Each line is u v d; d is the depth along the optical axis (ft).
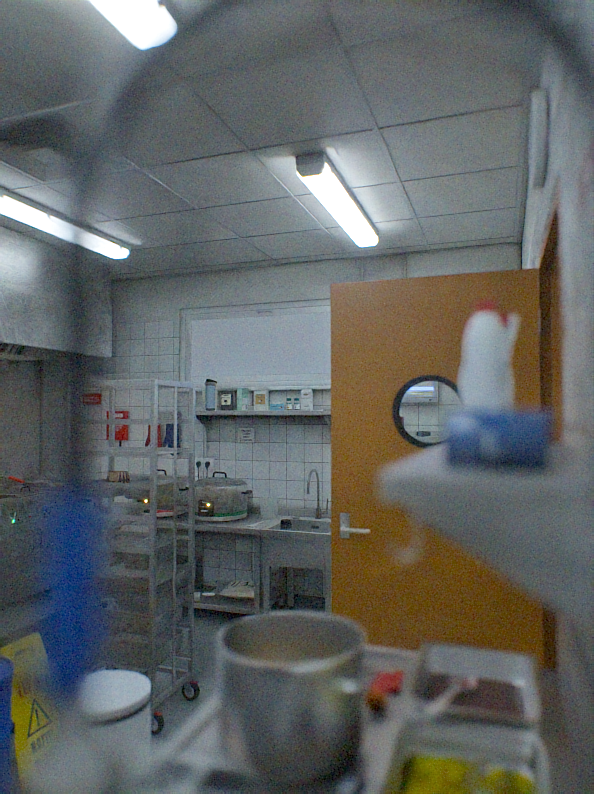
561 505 2.061
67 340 1.154
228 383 16.041
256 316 15.834
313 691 3.254
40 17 5.866
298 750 3.227
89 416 1.174
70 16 5.851
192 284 16.428
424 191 10.443
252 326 15.879
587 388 3.352
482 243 13.622
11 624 1.211
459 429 2.391
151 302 16.866
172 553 10.181
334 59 6.560
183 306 16.504
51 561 1.127
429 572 7.677
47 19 5.895
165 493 10.000
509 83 7.038
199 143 8.596
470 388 3.278
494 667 4.491
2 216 11.728
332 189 9.542
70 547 1.123
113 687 6.446
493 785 3.160
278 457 15.374
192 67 6.716
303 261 15.232
